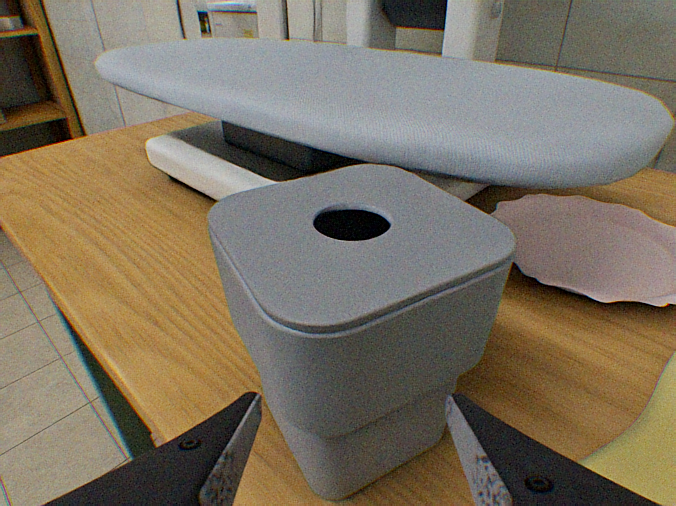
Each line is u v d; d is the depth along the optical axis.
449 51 0.475
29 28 1.929
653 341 0.274
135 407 0.263
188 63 0.419
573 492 0.068
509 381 0.250
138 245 0.388
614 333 0.281
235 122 0.305
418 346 0.144
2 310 1.553
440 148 0.216
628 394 0.240
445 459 0.211
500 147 0.206
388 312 0.127
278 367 0.137
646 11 0.473
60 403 1.201
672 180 0.488
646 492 0.192
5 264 1.813
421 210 0.174
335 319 0.120
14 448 1.081
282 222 0.168
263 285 0.134
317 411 0.142
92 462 1.049
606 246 0.370
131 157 0.585
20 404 1.198
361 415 0.149
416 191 0.189
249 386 0.251
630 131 0.217
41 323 1.490
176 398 0.245
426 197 0.184
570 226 0.400
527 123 0.227
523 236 0.387
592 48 0.525
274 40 0.563
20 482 1.005
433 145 0.218
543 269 0.343
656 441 0.214
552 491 0.069
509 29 0.584
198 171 0.426
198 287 0.333
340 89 0.304
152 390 0.250
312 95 0.290
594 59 0.529
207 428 0.093
